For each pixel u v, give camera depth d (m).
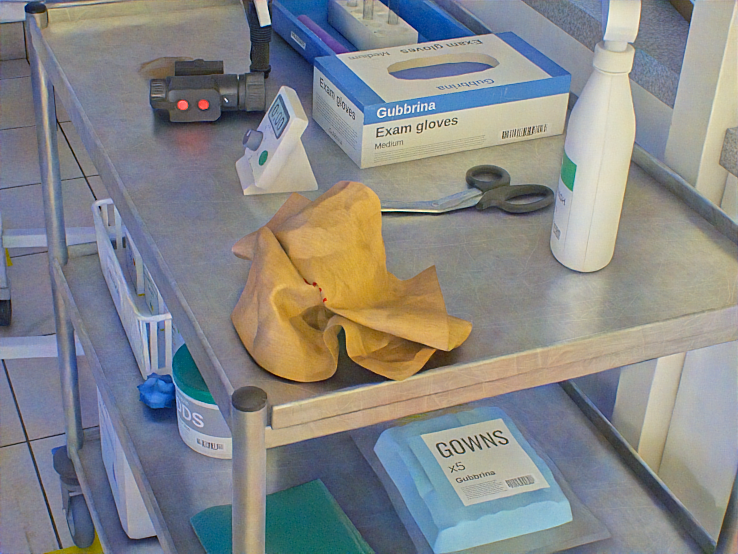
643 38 1.471
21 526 2.011
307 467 1.371
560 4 1.582
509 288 1.082
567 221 1.093
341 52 1.432
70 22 1.524
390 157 1.257
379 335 1.001
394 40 1.447
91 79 1.391
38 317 2.491
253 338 0.971
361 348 0.966
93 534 1.929
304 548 1.261
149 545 1.695
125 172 1.218
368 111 1.217
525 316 1.048
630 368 1.484
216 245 1.115
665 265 1.127
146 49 1.468
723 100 1.262
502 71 1.299
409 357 0.964
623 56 1.026
